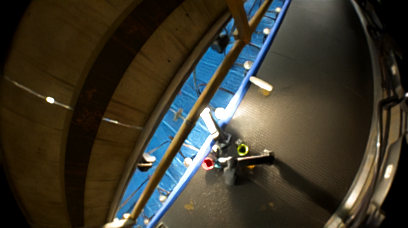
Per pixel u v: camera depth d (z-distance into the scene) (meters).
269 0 0.647
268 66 1.266
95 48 0.252
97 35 0.236
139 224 2.340
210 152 1.292
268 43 1.294
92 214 0.421
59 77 0.191
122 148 0.494
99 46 0.259
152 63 0.439
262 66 1.298
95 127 0.294
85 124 0.263
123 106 0.425
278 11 1.566
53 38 0.122
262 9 0.645
